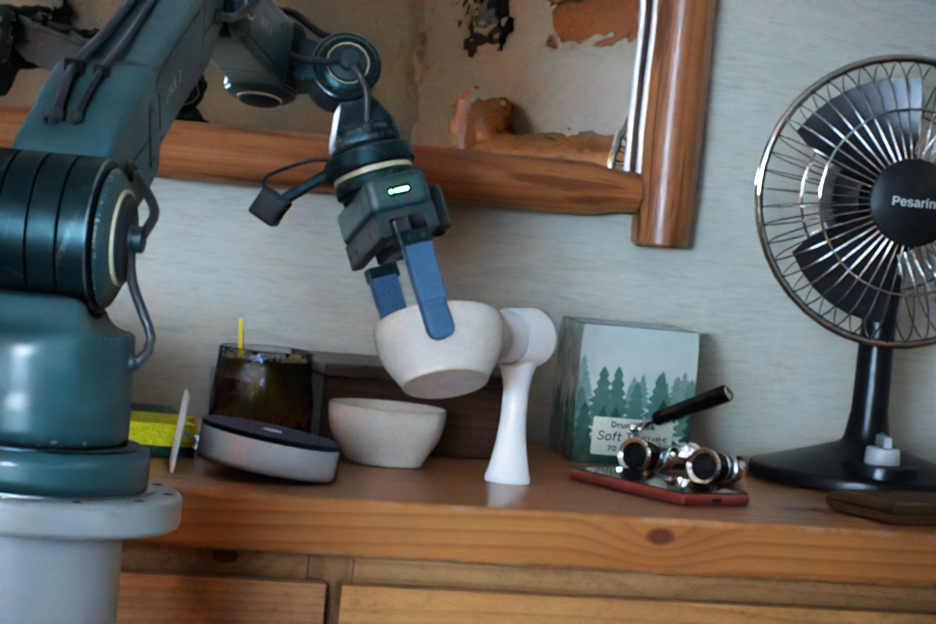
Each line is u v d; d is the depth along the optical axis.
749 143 2.613
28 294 1.452
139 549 1.973
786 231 2.630
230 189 2.484
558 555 2.021
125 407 1.478
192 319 2.484
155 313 2.474
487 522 2.005
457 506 2.000
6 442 1.436
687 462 2.317
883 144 2.377
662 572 2.045
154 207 1.494
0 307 1.449
